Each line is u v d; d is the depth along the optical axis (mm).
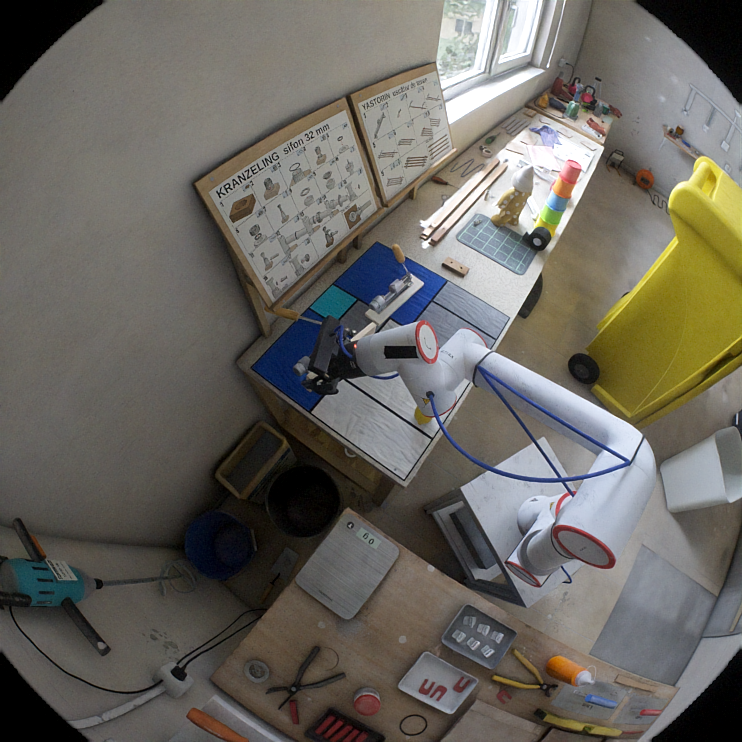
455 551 1443
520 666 713
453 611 785
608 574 1496
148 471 977
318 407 1025
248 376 1137
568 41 1917
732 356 1046
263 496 1550
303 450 1754
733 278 896
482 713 637
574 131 1902
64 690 270
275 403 1392
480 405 1885
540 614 1428
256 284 778
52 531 682
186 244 678
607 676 671
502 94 1465
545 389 616
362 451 976
